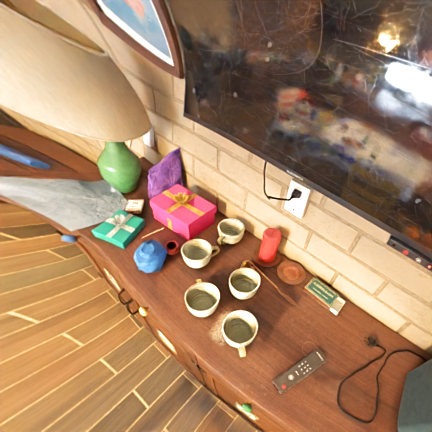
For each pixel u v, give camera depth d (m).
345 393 0.658
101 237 0.773
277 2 0.448
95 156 1.600
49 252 1.553
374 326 0.848
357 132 0.509
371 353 0.771
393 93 0.431
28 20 0.642
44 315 1.316
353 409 0.626
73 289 1.411
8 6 0.686
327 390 0.653
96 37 0.909
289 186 0.784
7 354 1.225
